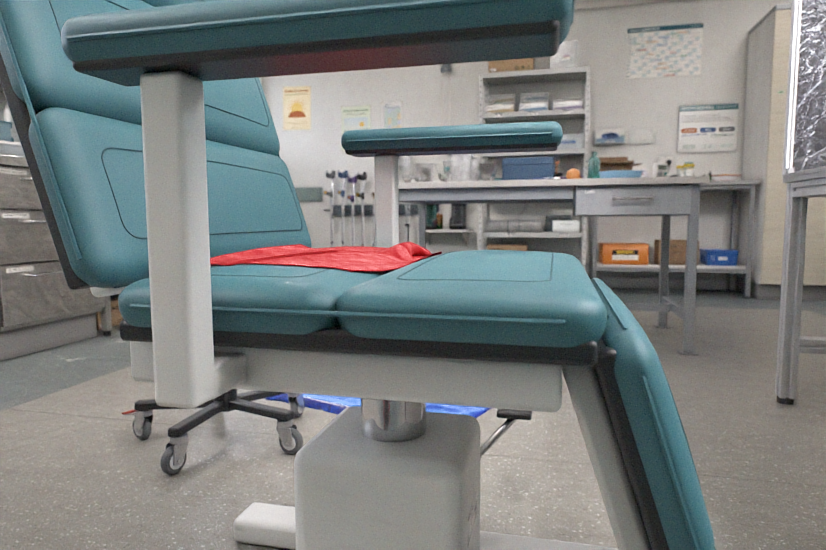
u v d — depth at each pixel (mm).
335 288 535
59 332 2832
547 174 2840
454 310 472
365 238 5630
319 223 5732
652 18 4829
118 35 436
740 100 4728
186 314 473
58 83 585
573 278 537
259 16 409
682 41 4789
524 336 462
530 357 468
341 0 394
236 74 474
